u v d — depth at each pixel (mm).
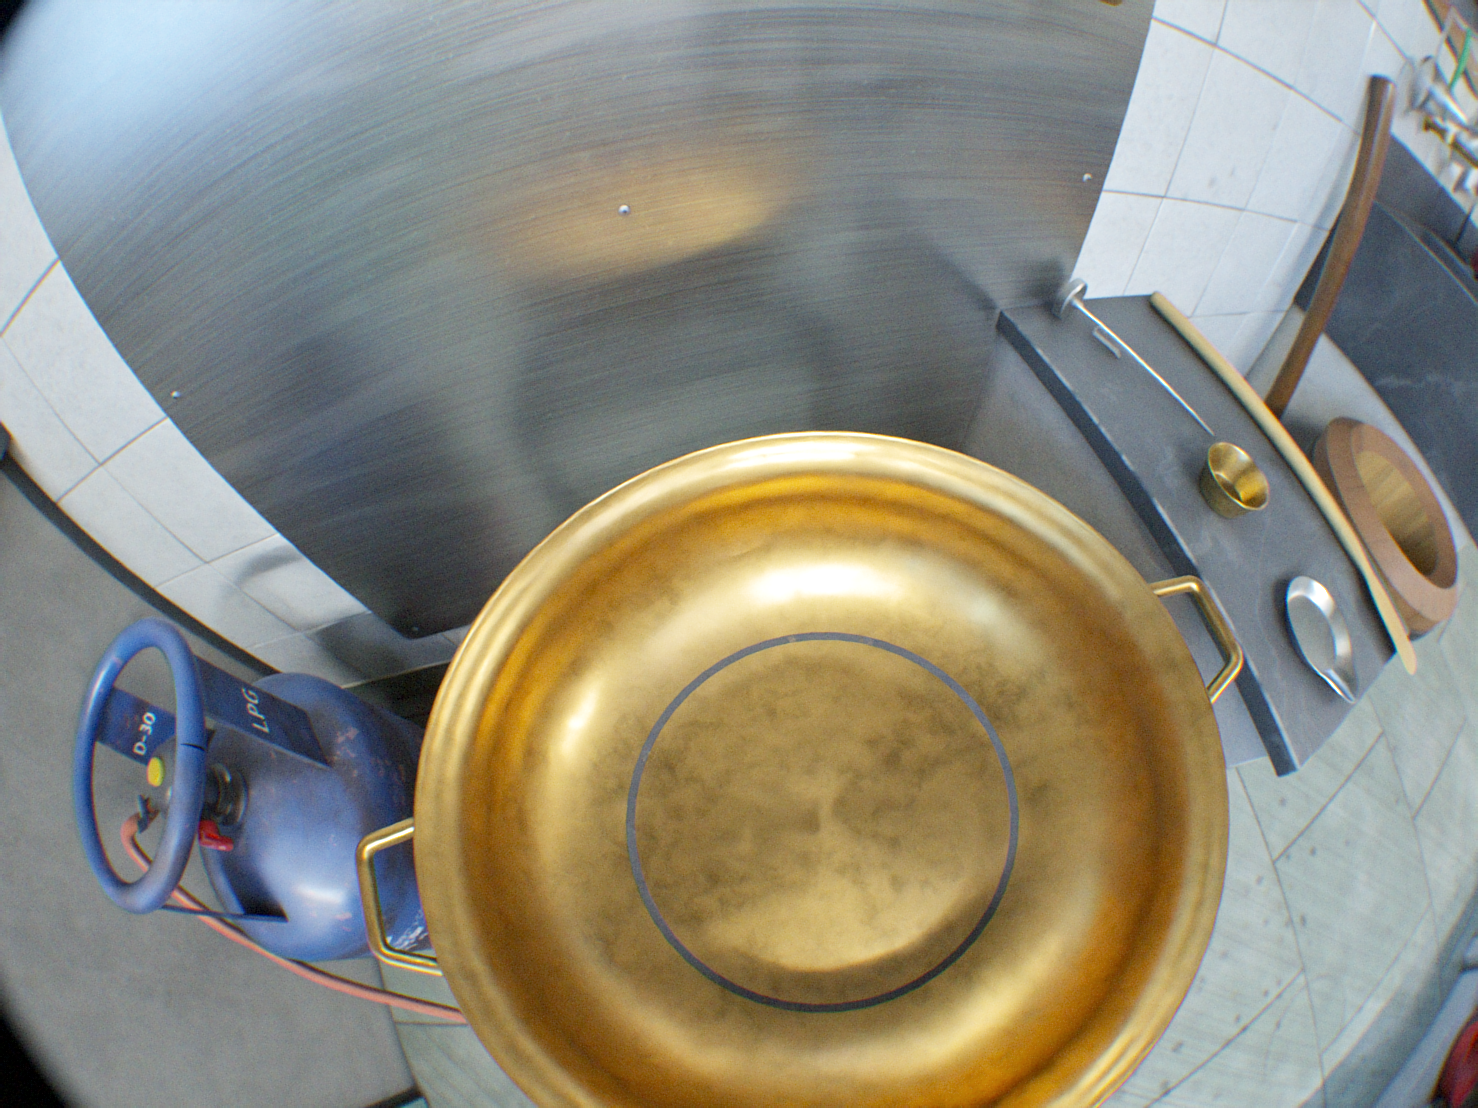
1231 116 379
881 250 461
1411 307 455
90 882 158
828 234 433
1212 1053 471
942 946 330
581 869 346
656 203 365
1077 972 269
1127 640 337
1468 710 705
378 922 211
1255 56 306
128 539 352
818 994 313
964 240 473
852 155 375
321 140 222
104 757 258
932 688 444
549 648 379
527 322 409
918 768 410
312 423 389
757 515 443
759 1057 271
